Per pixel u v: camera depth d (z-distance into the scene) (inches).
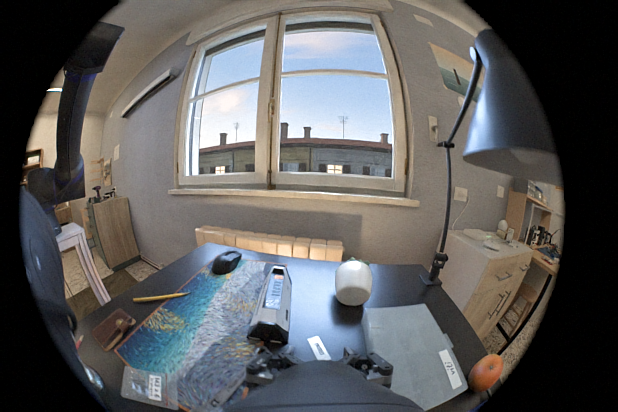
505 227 14.66
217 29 24.08
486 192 19.47
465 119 17.69
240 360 6.01
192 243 42.13
